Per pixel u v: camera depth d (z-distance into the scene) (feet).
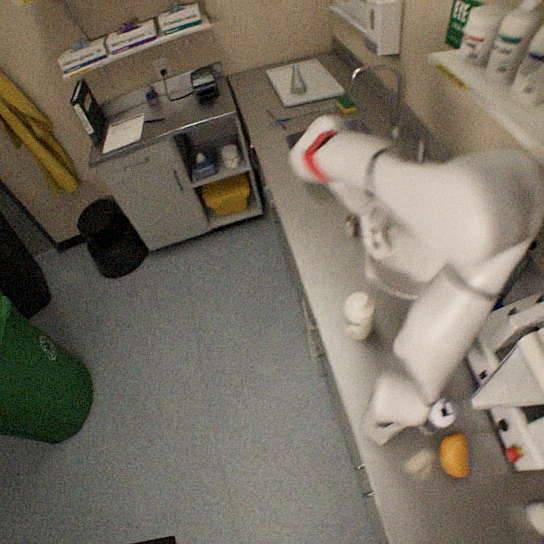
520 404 2.090
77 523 5.105
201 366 6.442
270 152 4.727
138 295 7.478
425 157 4.305
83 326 7.272
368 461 2.637
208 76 5.559
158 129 5.534
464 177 0.815
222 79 6.156
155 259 7.927
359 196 2.044
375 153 1.206
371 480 2.551
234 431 5.740
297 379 6.075
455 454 2.369
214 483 5.303
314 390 5.930
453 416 2.344
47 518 5.201
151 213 6.796
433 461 2.539
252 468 5.373
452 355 1.315
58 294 7.870
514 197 0.797
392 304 3.331
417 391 1.855
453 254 0.926
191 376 6.364
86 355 6.881
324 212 4.032
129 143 5.467
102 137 5.773
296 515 4.880
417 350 1.395
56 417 5.368
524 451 2.182
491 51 1.982
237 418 5.854
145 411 6.107
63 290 7.908
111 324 7.194
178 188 6.496
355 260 3.644
